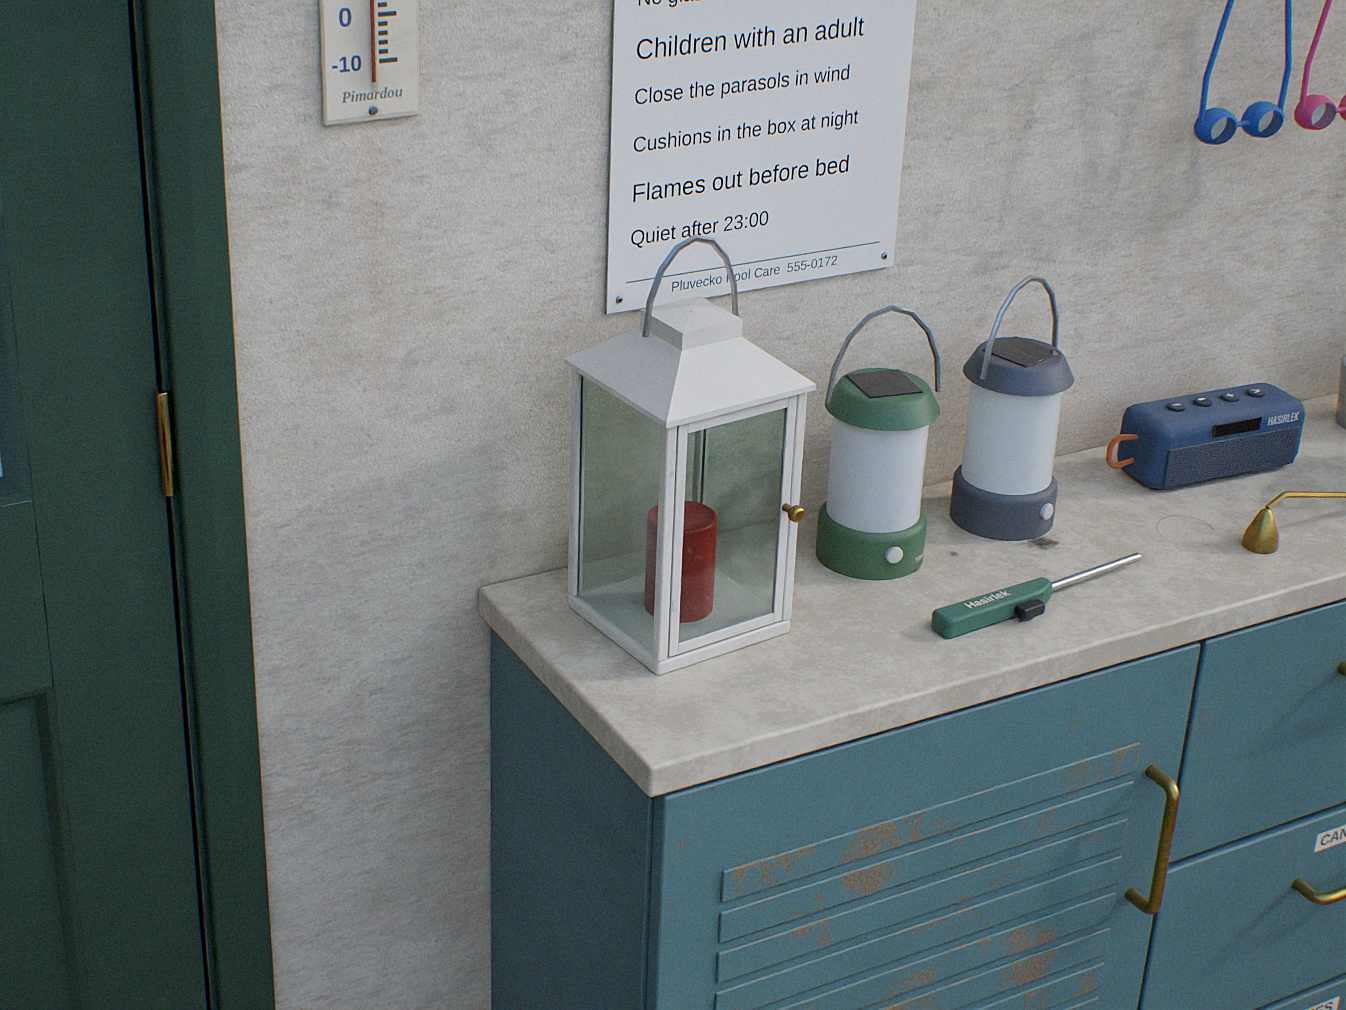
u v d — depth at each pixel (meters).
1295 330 2.294
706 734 1.694
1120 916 2.034
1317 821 2.131
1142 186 2.095
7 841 1.778
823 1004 1.867
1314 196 2.222
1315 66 2.144
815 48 1.832
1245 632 1.947
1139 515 2.072
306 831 1.919
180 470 1.696
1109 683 1.881
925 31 1.888
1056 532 2.033
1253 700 1.995
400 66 1.649
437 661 1.912
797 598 1.898
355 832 1.947
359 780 1.924
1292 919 2.182
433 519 1.846
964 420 2.108
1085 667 1.853
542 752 1.869
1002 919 1.941
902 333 2.021
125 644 1.750
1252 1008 2.215
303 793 1.900
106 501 1.688
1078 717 1.880
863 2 1.837
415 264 1.734
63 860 1.812
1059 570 1.964
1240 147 2.139
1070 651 1.836
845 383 1.898
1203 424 2.102
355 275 1.711
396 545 1.839
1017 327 2.091
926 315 2.027
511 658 1.891
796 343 1.963
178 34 1.544
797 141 1.864
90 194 1.577
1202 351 2.236
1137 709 1.916
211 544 1.733
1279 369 2.307
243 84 1.598
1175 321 2.197
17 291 1.581
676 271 1.858
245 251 1.655
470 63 1.683
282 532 1.777
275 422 1.731
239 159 1.622
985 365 1.944
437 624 1.895
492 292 1.781
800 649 1.819
